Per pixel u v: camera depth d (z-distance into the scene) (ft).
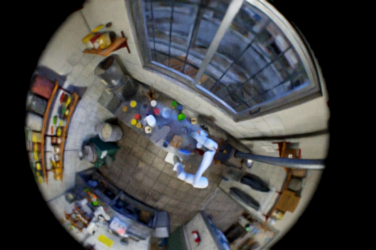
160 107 3.889
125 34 1.180
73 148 2.447
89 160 3.008
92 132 3.975
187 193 6.013
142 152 6.180
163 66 2.464
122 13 0.523
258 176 3.343
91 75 2.300
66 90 1.285
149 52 2.036
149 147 6.302
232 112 2.558
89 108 3.119
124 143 6.099
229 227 5.302
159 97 3.953
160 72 2.618
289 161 0.668
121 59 2.413
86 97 2.626
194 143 3.820
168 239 4.035
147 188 5.736
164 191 5.855
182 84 2.627
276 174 2.137
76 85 1.737
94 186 3.935
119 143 6.039
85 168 3.693
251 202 2.371
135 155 6.074
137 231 2.413
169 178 6.094
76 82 1.666
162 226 3.486
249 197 2.795
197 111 3.679
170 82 2.689
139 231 2.470
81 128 2.918
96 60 2.065
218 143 3.945
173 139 3.513
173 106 3.819
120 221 2.380
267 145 2.312
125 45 1.536
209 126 4.015
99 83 3.054
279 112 1.015
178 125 3.859
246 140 3.261
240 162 2.852
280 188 1.368
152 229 2.677
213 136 3.966
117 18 0.629
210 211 5.812
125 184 5.527
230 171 3.802
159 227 3.369
